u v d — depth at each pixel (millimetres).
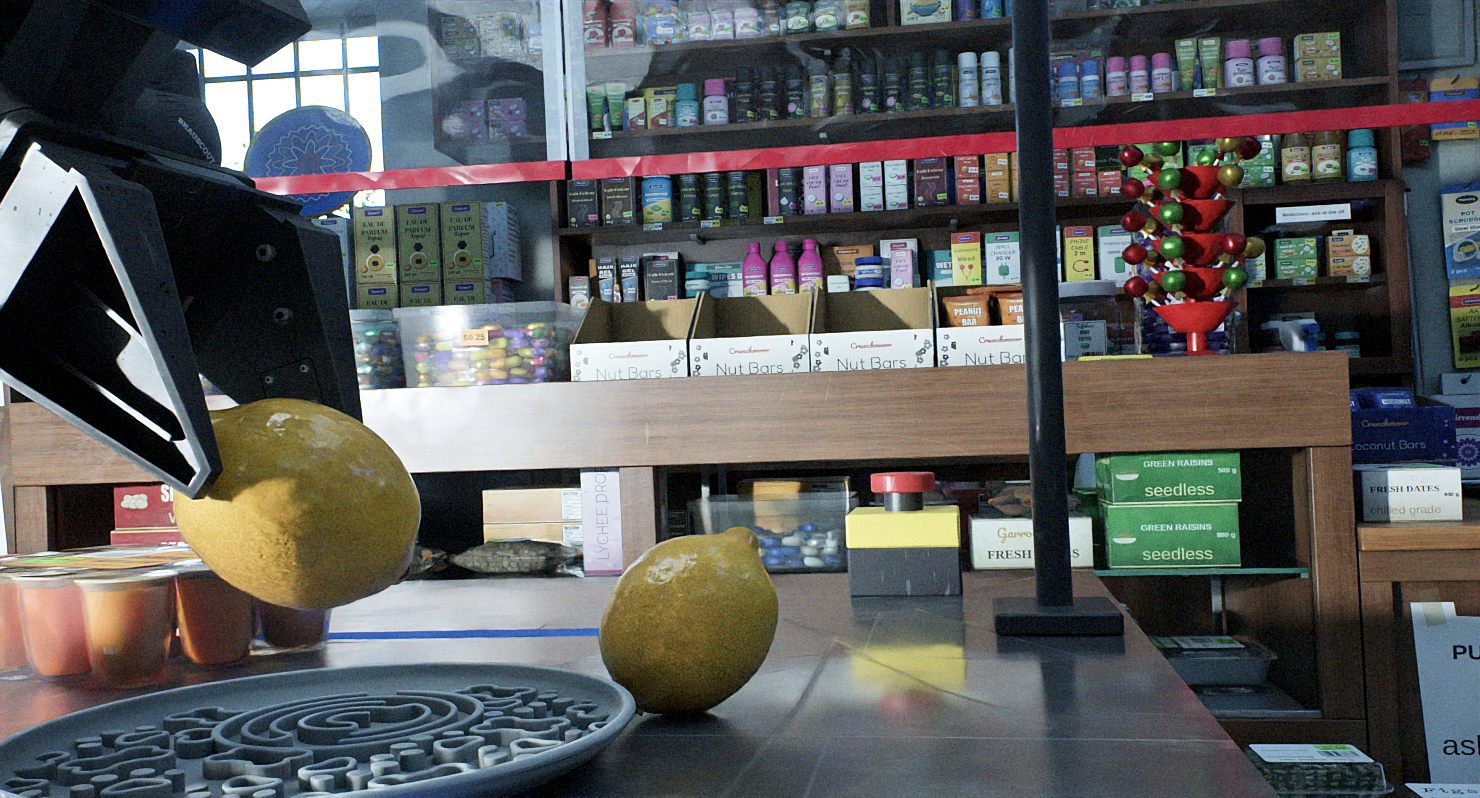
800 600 805
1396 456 1553
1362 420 1559
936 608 754
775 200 3274
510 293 3332
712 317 1675
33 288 374
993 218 3150
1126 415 1397
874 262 3146
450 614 801
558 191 3185
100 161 401
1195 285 1553
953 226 3178
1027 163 676
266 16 460
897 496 829
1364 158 2931
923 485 823
